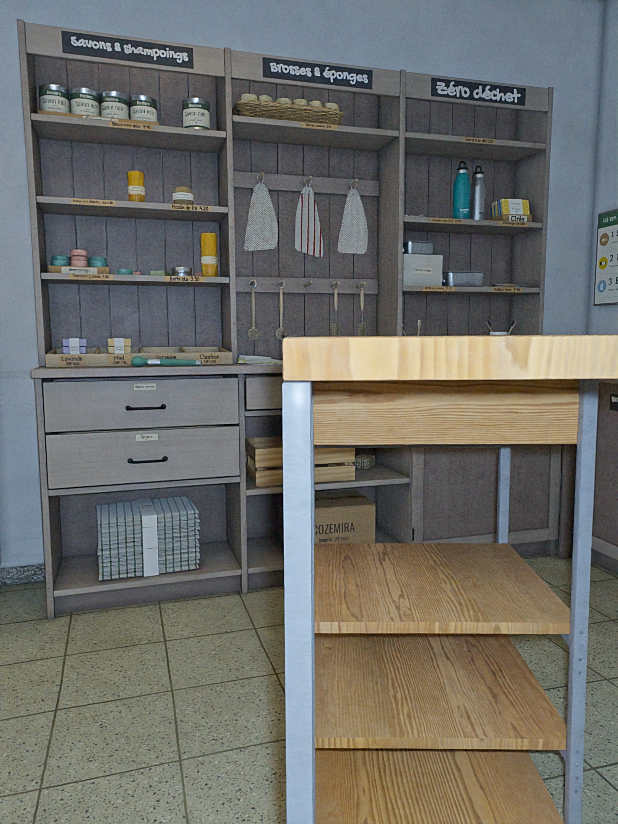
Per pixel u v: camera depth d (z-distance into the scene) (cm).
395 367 50.5
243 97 239.8
